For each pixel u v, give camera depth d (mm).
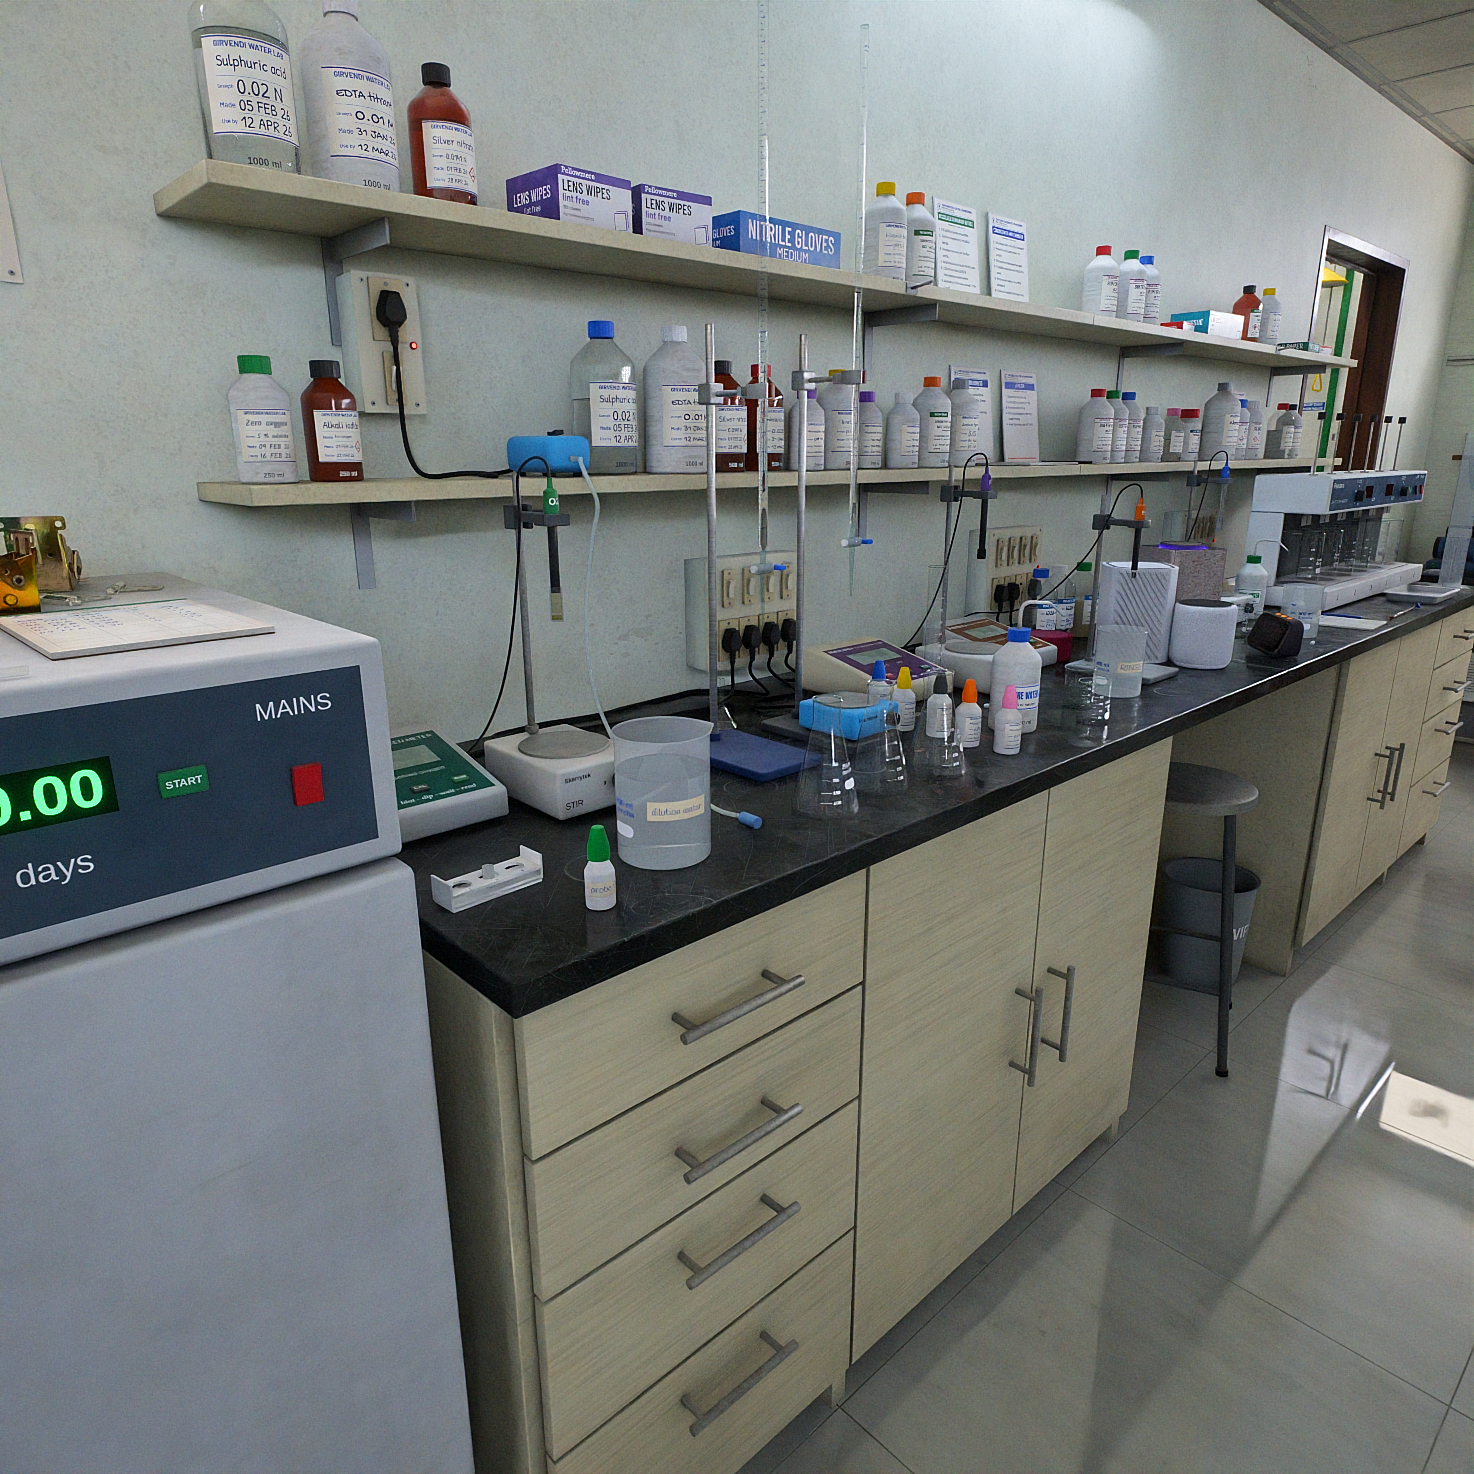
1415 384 4490
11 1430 668
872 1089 1298
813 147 1792
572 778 1193
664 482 1466
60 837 635
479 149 1380
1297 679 2068
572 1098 940
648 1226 1051
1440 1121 2042
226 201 1078
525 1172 939
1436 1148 1964
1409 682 2785
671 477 1473
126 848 663
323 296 1281
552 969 869
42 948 641
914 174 1985
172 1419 744
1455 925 2878
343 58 1112
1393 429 4403
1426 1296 1622
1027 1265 1686
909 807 1255
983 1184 1578
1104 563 2137
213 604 921
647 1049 996
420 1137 845
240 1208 748
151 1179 698
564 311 1519
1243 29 2773
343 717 746
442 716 1515
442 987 955
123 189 1115
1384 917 2929
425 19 1298
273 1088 746
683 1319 1123
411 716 1481
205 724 681
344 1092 788
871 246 1783
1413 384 4470
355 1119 799
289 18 1192
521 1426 1025
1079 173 2373
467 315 1416
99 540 1167
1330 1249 1718
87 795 640
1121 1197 1838
